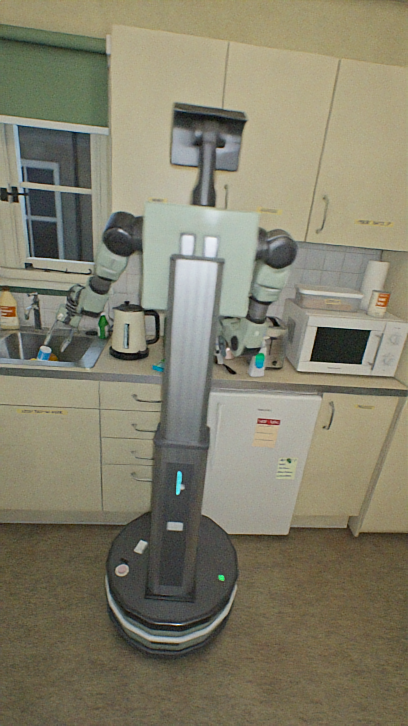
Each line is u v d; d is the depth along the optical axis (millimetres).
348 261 1830
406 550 1877
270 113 1306
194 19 1418
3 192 1674
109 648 1331
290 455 1641
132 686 1231
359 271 1855
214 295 860
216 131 877
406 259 1632
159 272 942
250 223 892
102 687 1221
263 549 1800
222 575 1365
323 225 1434
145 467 1650
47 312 1831
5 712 1139
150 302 974
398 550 1872
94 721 1138
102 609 1458
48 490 1665
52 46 1385
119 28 1184
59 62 1403
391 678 1326
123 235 967
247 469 1656
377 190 1435
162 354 1663
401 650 1419
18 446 1559
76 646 1327
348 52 1493
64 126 1477
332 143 1358
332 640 1430
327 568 1733
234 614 1489
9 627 1366
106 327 1759
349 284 1879
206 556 1435
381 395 1551
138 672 1270
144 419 1548
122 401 1506
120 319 1518
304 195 1424
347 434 1652
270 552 1787
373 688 1291
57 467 1617
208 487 1683
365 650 1407
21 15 1379
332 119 1327
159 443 1008
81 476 1646
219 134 884
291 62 1251
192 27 1428
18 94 1432
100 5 1383
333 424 1625
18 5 1367
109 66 1389
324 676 1312
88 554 1684
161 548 1169
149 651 1247
